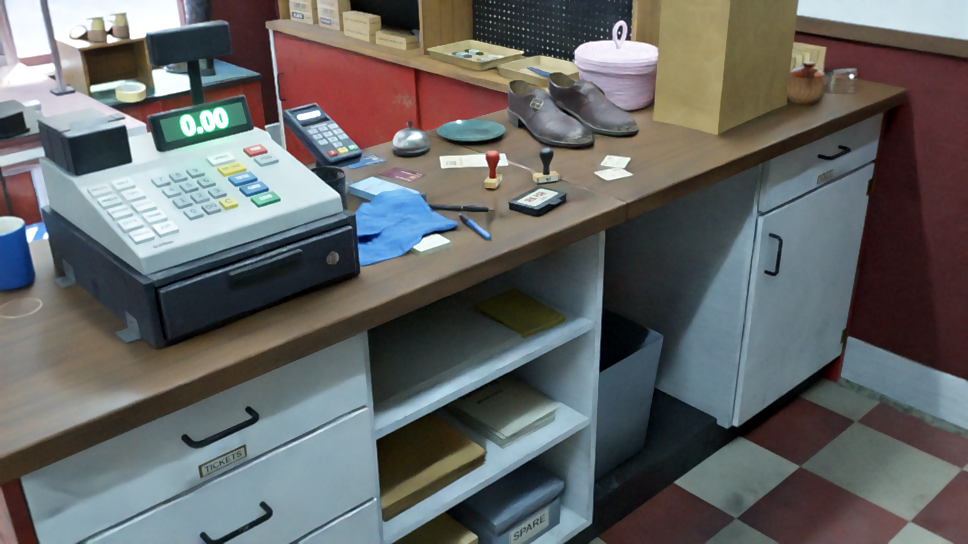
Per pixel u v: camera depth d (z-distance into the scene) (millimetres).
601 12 3129
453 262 1555
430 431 1948
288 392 1416
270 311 1411
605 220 1752
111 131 1411
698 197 2343
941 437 2625
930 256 2573
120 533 1292
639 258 2555
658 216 2459
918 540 2259
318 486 1521
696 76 2141
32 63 4115
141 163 1450
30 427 1151
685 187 1900
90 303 1444
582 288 1935
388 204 1760
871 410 2748
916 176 2534
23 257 1485
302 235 1419
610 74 2271
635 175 1912
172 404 1236
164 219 1347
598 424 2201
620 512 2324
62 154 1412
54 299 1458
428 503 1801
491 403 2048
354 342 1475
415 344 1838
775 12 2191
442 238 1615
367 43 3702
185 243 1316
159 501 1319
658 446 2415
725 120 2163
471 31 3621
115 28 3905
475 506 2036
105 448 1235
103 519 1267
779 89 2317
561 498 2213
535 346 1854
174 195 1401
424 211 1748
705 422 2506
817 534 2283
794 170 2272
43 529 1211
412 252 1593
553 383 2102
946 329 2603
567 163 1984
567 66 3231
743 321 2378
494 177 1858
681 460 2457
